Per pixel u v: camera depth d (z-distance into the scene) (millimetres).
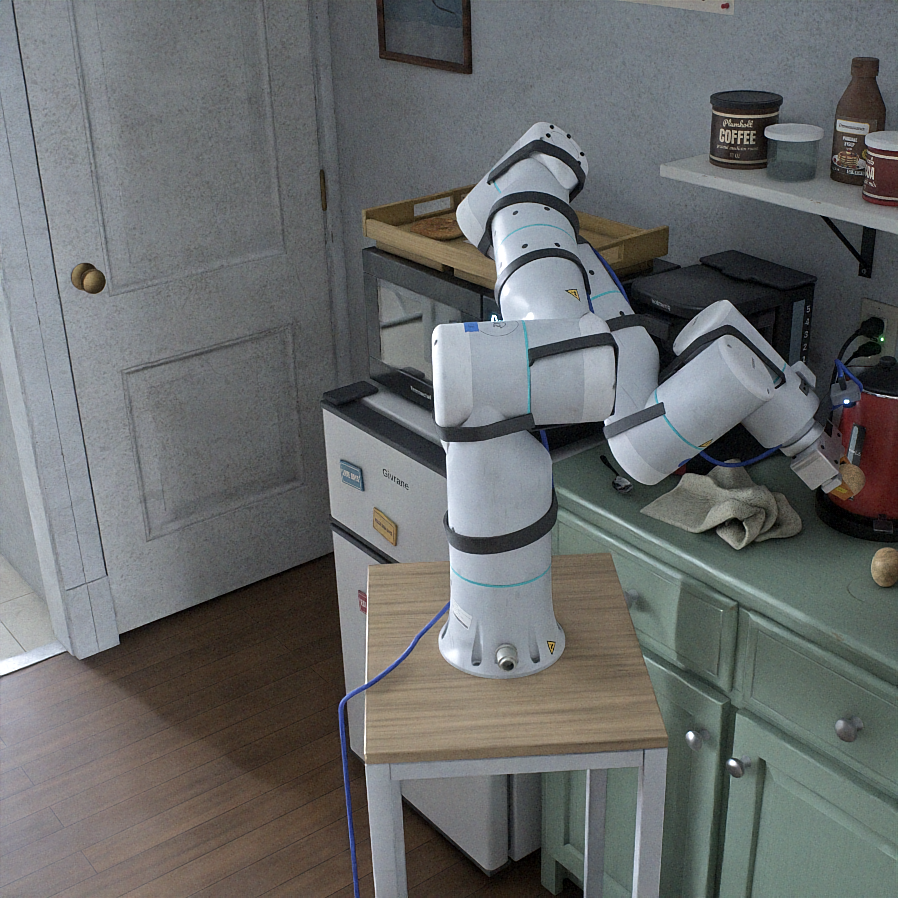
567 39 2361
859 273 1986
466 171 2723
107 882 2453
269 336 3204
